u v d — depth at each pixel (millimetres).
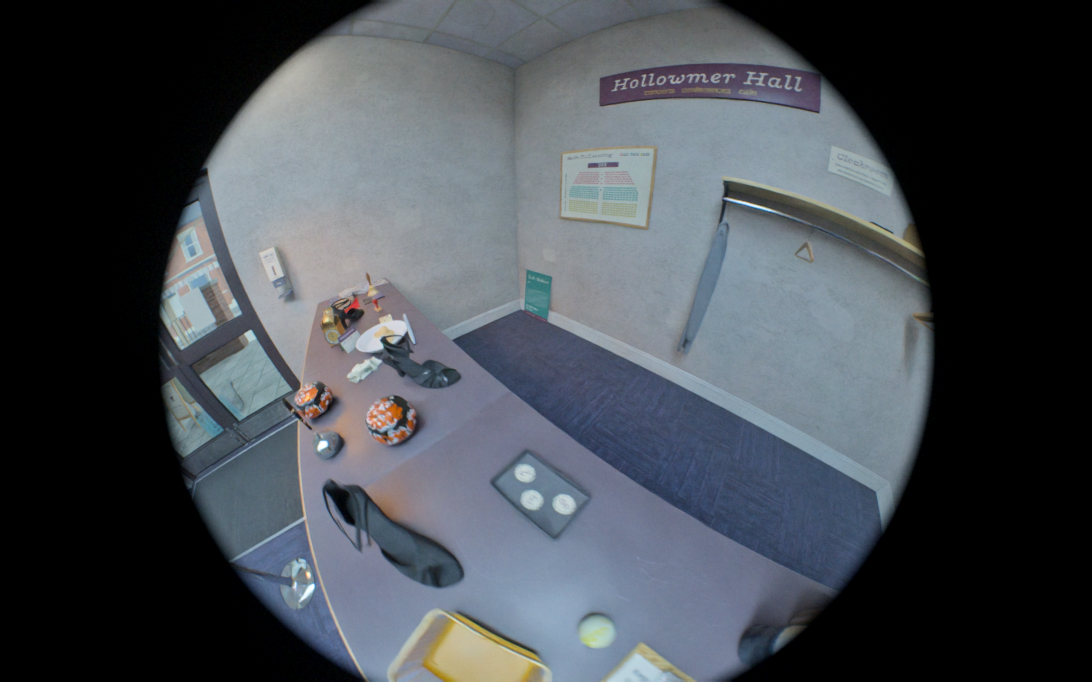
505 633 163
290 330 1099
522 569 253
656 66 728
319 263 1127
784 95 382
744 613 129
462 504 342
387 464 387
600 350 2236
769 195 709
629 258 1676
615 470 406
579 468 414
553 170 1723
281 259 888
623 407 1627
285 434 1123
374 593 173
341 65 467
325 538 220
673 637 135
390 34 483
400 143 1139
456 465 409
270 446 986
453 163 1533
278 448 1001
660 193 1259
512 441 467
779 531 667
